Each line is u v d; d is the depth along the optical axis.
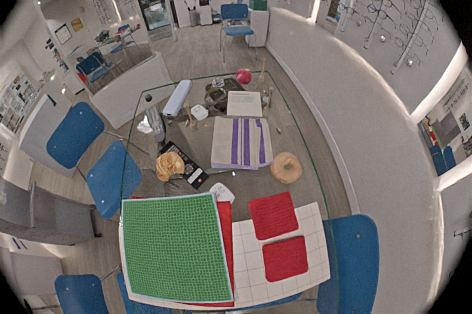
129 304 0.344
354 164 0.909
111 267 0.739
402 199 0.419
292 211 0.298
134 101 1.366
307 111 1.429
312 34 1.002
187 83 0.533
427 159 0.250
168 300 0.214
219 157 0.387
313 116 1.396
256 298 0.225
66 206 0.637
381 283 0.337
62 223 0.516
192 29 2.915
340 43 0.731
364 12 0.333
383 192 0.595
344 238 0.291
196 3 2.578
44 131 0.679
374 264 0.164
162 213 0.327
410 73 0.246
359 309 0.112
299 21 1.089
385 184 0.583
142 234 0.298
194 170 0.374
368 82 0.620
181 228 0.310
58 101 1.387
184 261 0.271
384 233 0.513
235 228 0.316
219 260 0.273
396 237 0.392
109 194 0.639
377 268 0.149
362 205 0.800
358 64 0.651
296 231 0.302
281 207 0.305
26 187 0.938
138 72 1.154
